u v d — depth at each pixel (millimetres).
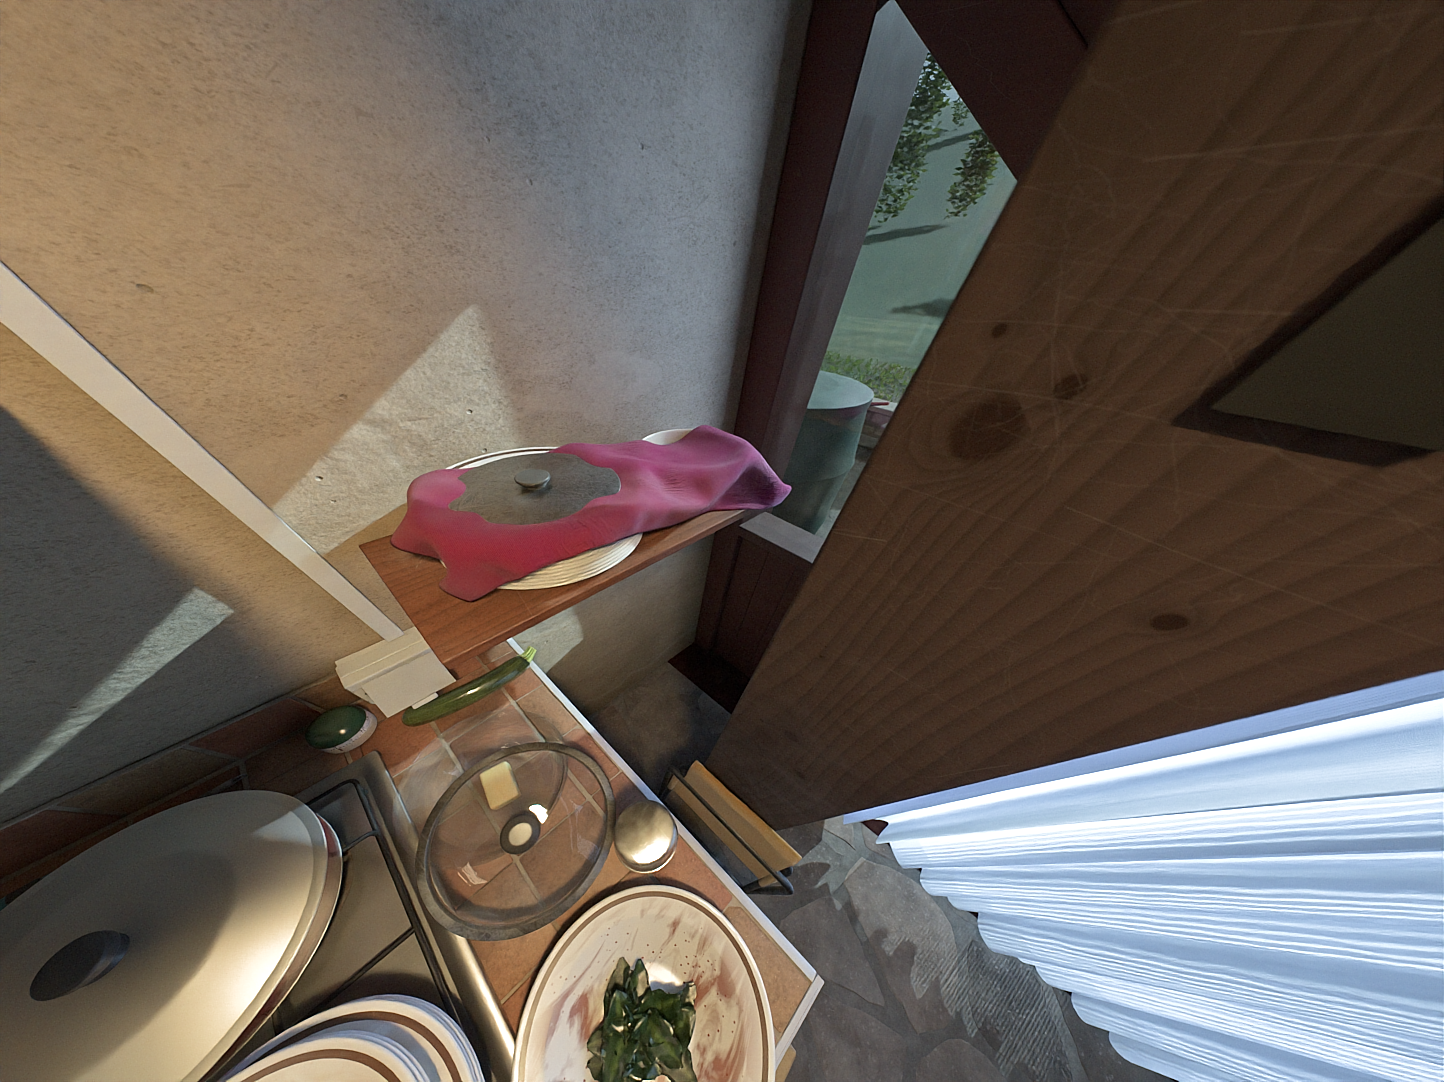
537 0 307
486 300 410
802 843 1149
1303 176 89
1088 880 632
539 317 455
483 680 626
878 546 222
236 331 312
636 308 527
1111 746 194
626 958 408
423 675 575
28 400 270
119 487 323
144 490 333
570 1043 359
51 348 257
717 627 1514
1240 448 116
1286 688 138
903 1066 843
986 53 376
